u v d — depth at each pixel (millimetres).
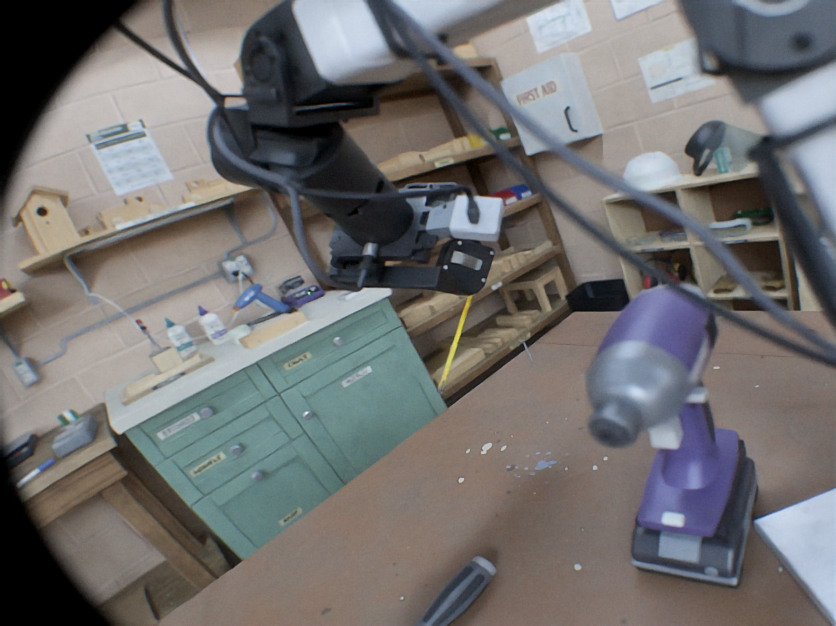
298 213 280
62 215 1216
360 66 221
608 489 431
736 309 2161
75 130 1338
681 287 175
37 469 931
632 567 341
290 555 469
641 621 295
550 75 1924
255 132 288
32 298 1290
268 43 221
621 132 2032
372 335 1579
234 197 1614
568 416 570
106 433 1069
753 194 1823
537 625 316
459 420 644
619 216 2050
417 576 395
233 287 1783
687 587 309
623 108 1961
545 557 376
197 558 1252
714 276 1988
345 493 555
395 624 350
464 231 342
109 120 1420
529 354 732
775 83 144
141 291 1547
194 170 1654
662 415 229
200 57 1620
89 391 1428
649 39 1723
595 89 1987
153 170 1548
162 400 1110
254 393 1308
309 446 1425
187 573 1206
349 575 418
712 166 1872
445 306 2013
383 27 201
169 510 1518
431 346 2494
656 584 320
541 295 2488
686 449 310
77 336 1397
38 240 1165
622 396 226
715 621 277
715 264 1994
